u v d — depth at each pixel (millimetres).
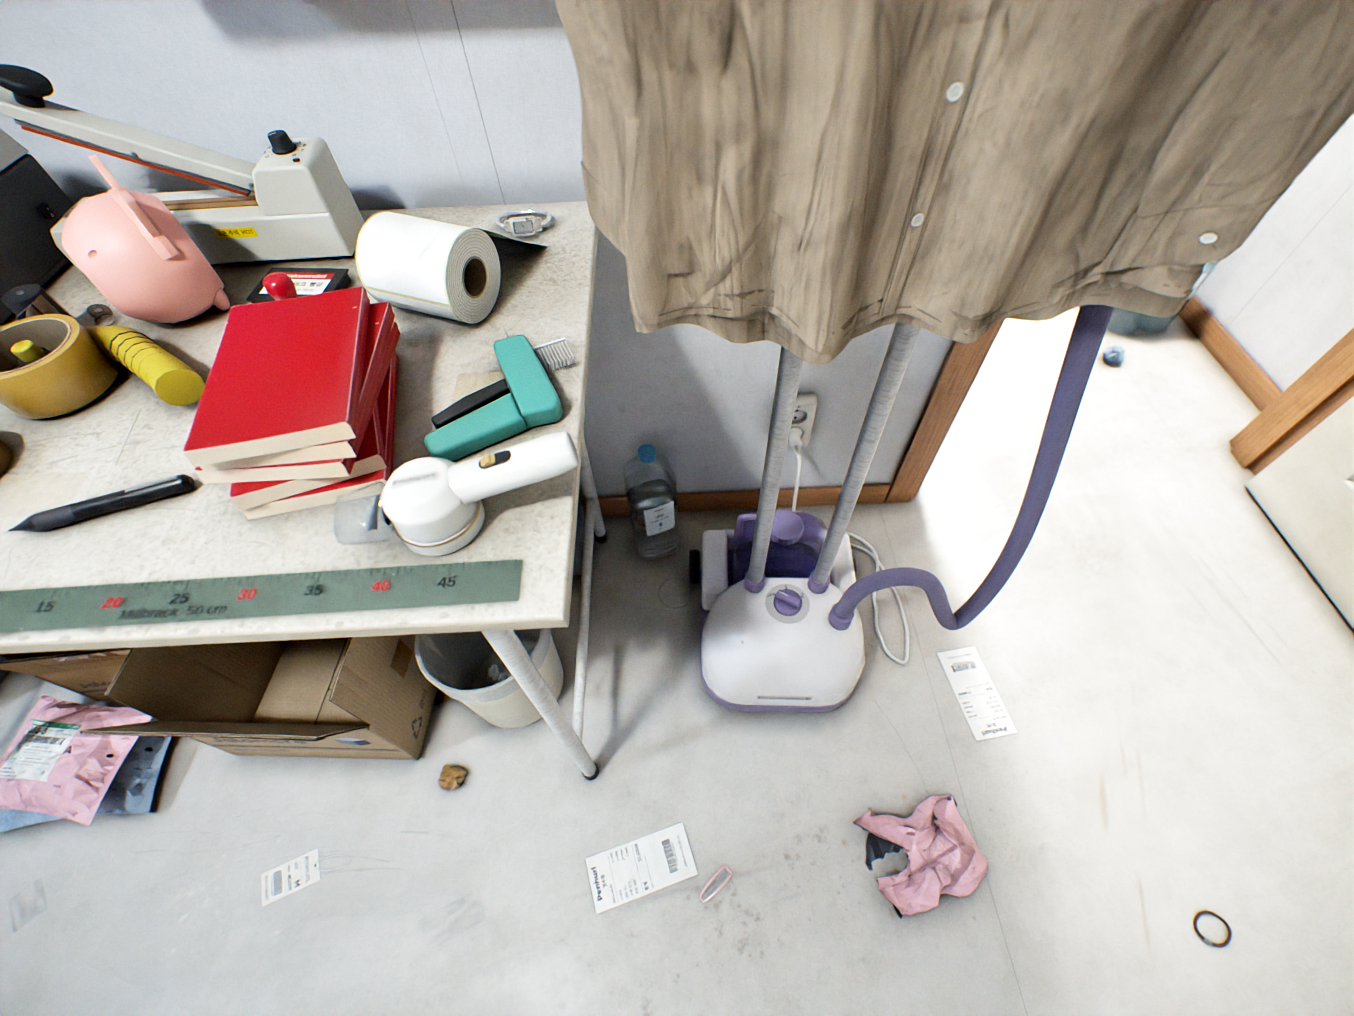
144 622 438
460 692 898
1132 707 1109
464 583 451
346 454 459
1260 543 1308
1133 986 875
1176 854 970
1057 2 327
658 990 884
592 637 1213
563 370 589
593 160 408
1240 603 1226
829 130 371
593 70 353
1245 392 1574
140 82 673
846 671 989
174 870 988
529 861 984
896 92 363
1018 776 1044
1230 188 392
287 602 445
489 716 1033
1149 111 377
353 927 937
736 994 879
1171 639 1184
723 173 402
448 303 580
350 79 679
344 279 671
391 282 587
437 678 959
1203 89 356
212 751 1098
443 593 447
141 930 940
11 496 510
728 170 401
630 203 404
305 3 623
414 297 591
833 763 1063
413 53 662
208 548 475
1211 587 1249
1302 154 367
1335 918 917
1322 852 968
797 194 416
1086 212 423
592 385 1072
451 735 1105
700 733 1098
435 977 898
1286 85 348
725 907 942
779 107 376
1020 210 407
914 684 1143
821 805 1024
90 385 563
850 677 1002
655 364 1038
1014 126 377
